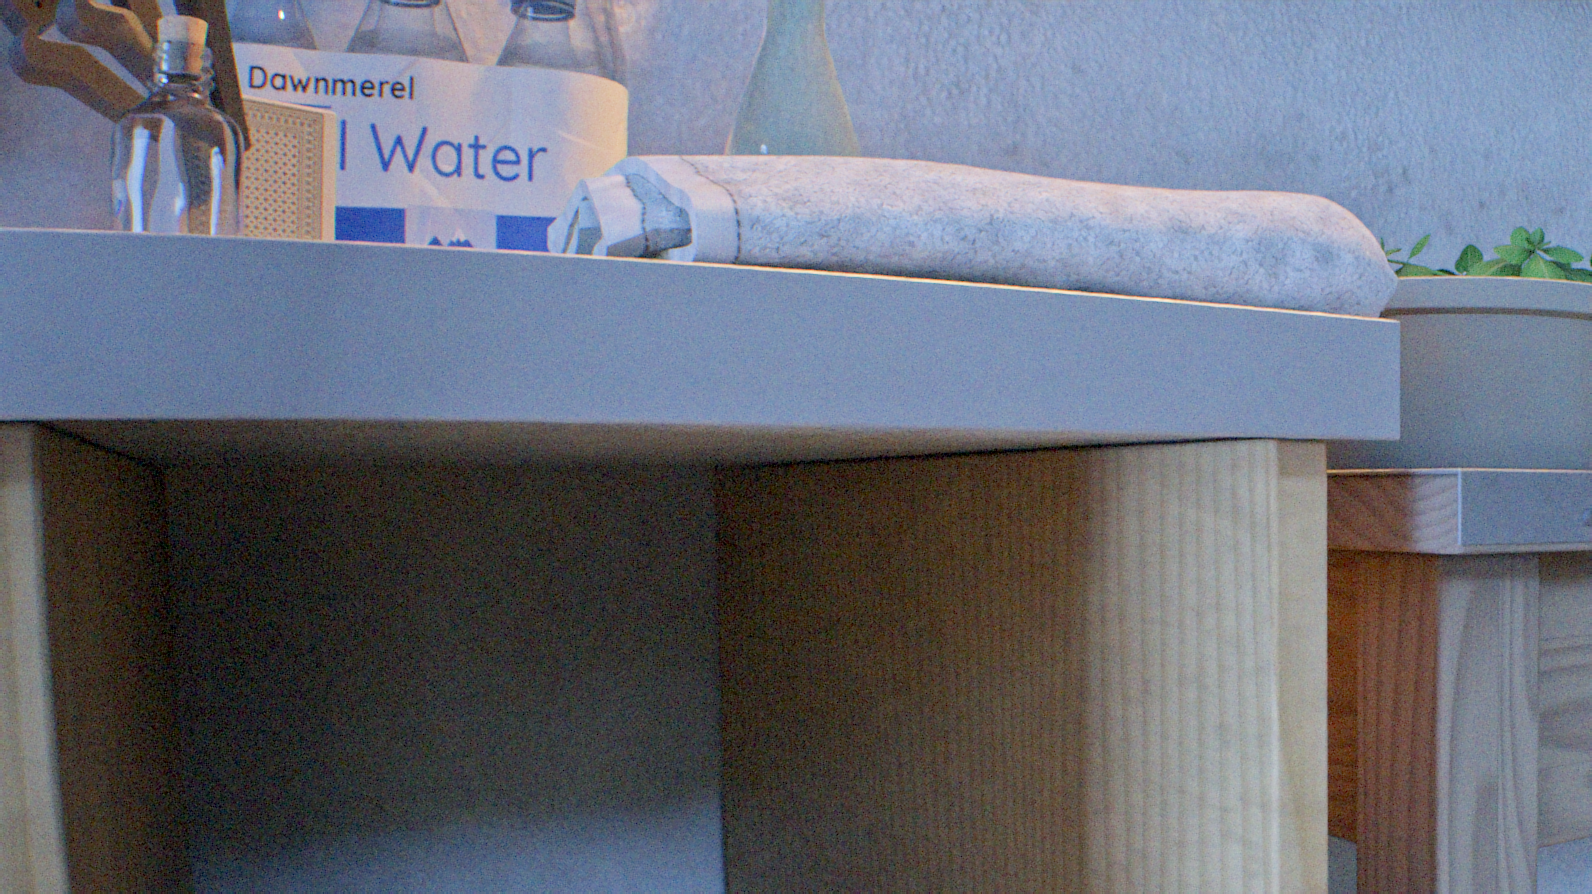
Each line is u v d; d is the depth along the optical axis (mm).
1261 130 1124
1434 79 1226
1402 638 514
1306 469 435
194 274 240
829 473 710
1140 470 484
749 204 318
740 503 826
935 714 622
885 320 323
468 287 270
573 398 283
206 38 436
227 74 447
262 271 247
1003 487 562
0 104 635
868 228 333
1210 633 456
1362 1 1176
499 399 275
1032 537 545
